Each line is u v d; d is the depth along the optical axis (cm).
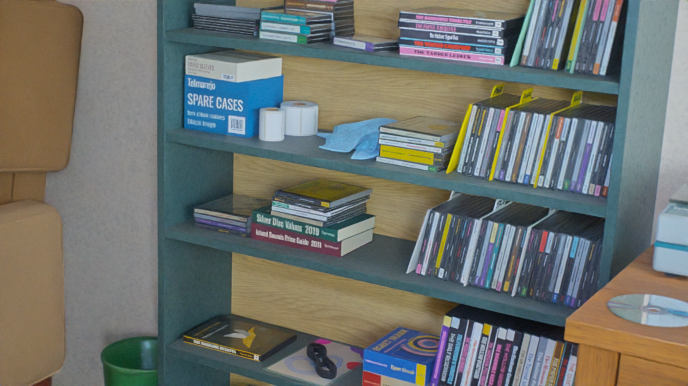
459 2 203.7
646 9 168.3
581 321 141.0
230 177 237.3
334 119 222.4
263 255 209.9
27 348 233.2
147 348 252.6
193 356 224.1
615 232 174.4
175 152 219.5
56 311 239.6
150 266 256.4
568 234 183.4
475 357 196.7
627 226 180.0
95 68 252.2
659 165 191.5
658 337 136.6
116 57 248.4
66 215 266.5
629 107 169.3
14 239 225.4
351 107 219.9
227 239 215.3
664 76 184.2
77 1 250.7
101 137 255.6
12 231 225.3
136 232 256.4
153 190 251.1
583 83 171.8
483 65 181.8
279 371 216.4
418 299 221.4
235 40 202.8
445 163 191.7
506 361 194.2
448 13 189.0
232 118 213.6
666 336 137.1
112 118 252.7
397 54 190.7
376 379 208.0
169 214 221.2
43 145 233.0
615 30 172.2
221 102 214.0
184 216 225.6
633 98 170.3
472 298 189.4
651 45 174.1
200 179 228.1
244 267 241.8
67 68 235.7
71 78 237.2
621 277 158.5
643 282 156.7
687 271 156.8
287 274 236.3
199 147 226.0
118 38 246.9
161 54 211.8
